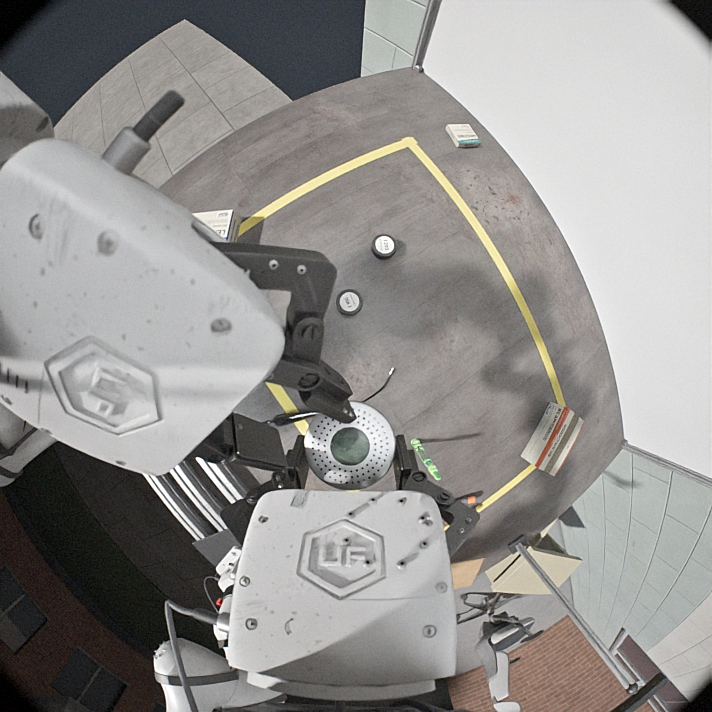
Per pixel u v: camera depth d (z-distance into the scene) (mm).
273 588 72
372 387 505
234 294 57
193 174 443
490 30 188
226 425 126
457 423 519
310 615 63
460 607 1561
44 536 1492
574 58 126
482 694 1298
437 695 2185
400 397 509
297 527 103
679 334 268
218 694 123
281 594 70
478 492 539
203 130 1264
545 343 513
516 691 1080
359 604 68
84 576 1571
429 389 510
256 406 499
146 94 1127
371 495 123
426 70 417
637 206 245
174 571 1588
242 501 137
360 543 96
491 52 242
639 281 333
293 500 118
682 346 267
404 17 289
